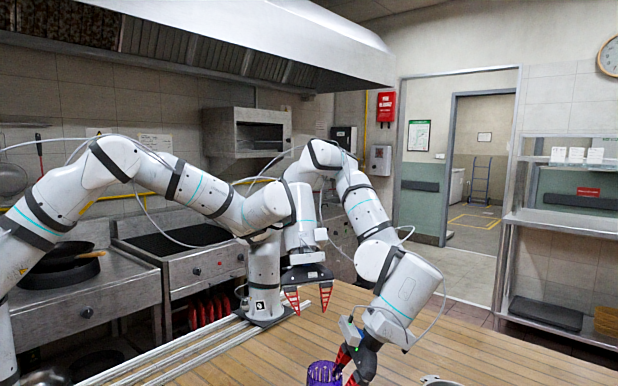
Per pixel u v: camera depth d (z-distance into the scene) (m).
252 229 0.991
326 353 1.192
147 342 2.262
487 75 4.414
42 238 0.695
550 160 2.481
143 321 2.525
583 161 2.365
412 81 5.033
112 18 1.976
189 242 2.219
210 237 2.342
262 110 2.642
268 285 1.344
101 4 1.245
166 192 0.867
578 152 2.378
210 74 2.567
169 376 1.040
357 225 0.990
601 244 2.604
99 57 2.043
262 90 3.119
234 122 2.456
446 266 4.295
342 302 1.569
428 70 3.250
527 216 2.669
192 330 2.297
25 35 1.740
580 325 2.497
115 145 0.728
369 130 3.718
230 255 2.187
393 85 2.989
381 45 2.879
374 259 0.828
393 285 0.788
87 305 1.583
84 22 1.891
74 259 1.678
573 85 2.593
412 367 1.125
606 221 2.537
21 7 1.686
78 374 1.942
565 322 2.545
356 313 1.471
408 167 5.232
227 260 2.174
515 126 2.862
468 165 8.802
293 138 3.508
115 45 2.055
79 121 2.063
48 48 1.851
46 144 1.954
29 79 1.862
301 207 0.970
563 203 4.059
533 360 1.170
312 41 2.128
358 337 0.768
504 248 2.638
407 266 0.783
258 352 1.192
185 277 1.958
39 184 0.702
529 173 6.918
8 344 0.766
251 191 3.167
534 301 2.866
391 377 1.076
